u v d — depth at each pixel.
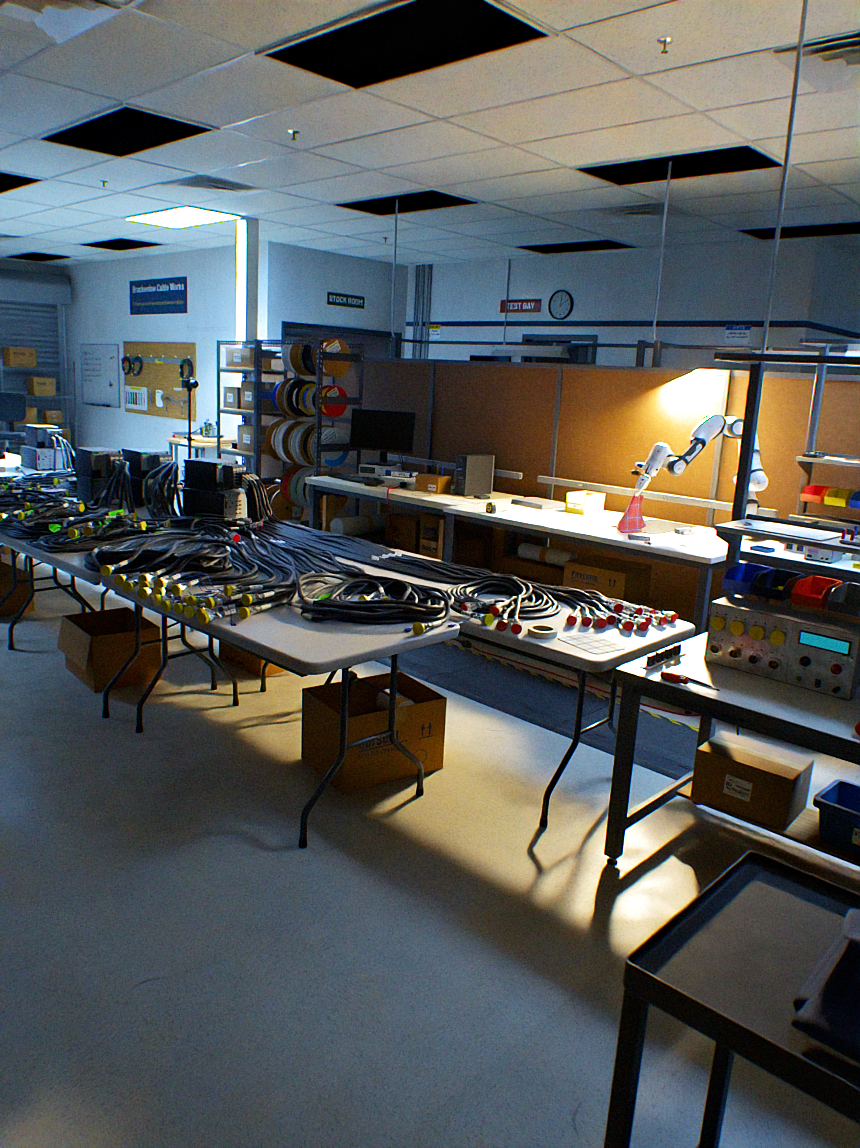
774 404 4.875
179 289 10.752
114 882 2.776
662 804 3.246
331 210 7.427
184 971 2.384
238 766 3.639
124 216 8.215
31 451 7.087
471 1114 1.963
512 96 4.176
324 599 3.494
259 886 2.801
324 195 6.801
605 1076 2.092
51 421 12.745
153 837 3.056
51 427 7.146
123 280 11.702
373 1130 1.907
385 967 2.447
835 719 2.515
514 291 9.879
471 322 10.379
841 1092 1.015
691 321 8.447
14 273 12.104
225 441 9.723
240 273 8.127
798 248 7.654
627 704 2.895
